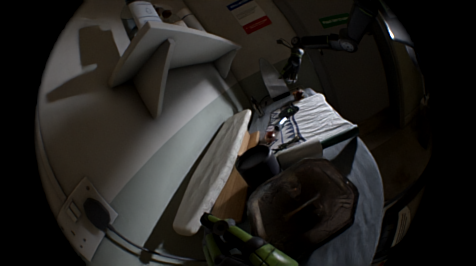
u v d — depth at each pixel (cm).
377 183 13.7
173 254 19.5
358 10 15.4
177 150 34.9
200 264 22.7
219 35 87.5
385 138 84.6
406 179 36.8
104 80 20.0
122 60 17.5
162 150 30.8
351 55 81.2
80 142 13.1
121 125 22.8
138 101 28.4
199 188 25.3
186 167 35.3
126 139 23.1
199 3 74.9
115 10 20.1
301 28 70.3
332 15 68.1
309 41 51.2
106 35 19.3
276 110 71.0
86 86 15.4
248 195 31.7
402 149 57.0
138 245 13.6
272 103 84.6
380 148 84.0
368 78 83.7
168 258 17.9
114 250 9.8
